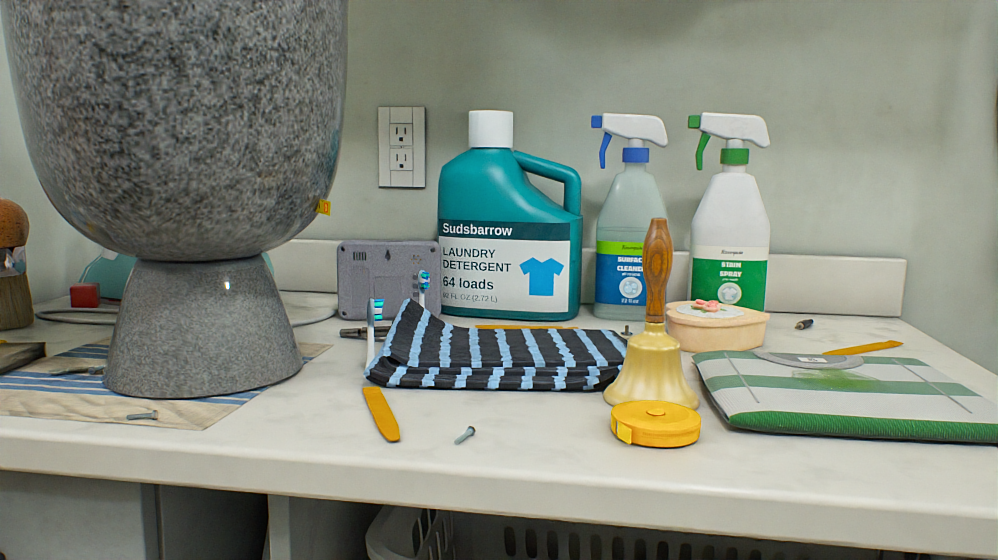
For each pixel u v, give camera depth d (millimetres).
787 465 508
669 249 609
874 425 551
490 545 986
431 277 924
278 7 569
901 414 560
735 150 892
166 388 621
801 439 556
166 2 526
